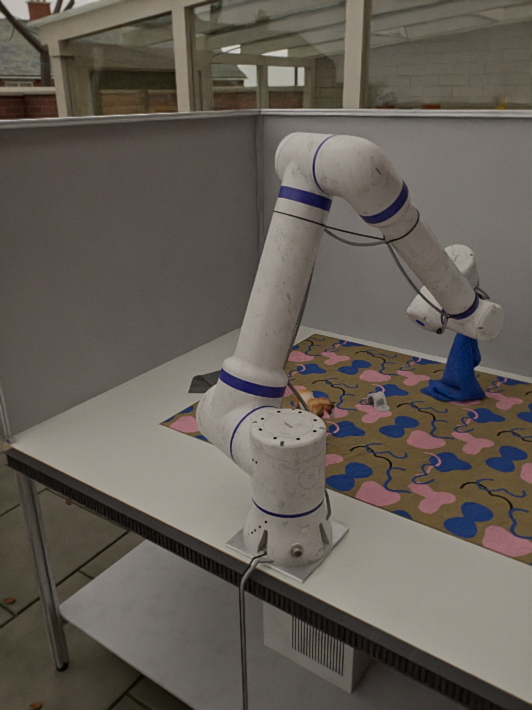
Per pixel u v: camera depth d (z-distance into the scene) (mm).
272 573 1288
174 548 1408
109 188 1913
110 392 2080
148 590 2171
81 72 3261
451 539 1379
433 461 1669
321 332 2579
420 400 1999
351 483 1579
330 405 1671
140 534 1472
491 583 1255
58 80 3230
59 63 3185
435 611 1189
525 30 4191
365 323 2468
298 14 3574
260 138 2446
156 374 2210
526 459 1673
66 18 3057
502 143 1958
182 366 2272
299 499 1254
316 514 1297
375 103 4933
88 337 1974
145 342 2193
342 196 1242
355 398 2017
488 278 2124
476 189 2050
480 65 4417
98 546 2734
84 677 2122
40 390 1866
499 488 1553
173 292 2256
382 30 3935
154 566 2281
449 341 2285
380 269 2351
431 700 1767
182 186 2174
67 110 3274
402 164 2167
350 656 1733
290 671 1861
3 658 2196
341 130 2257
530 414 1905
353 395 2038
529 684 1041
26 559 2663
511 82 4342
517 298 2090
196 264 2327
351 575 1280
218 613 2072
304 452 1214
